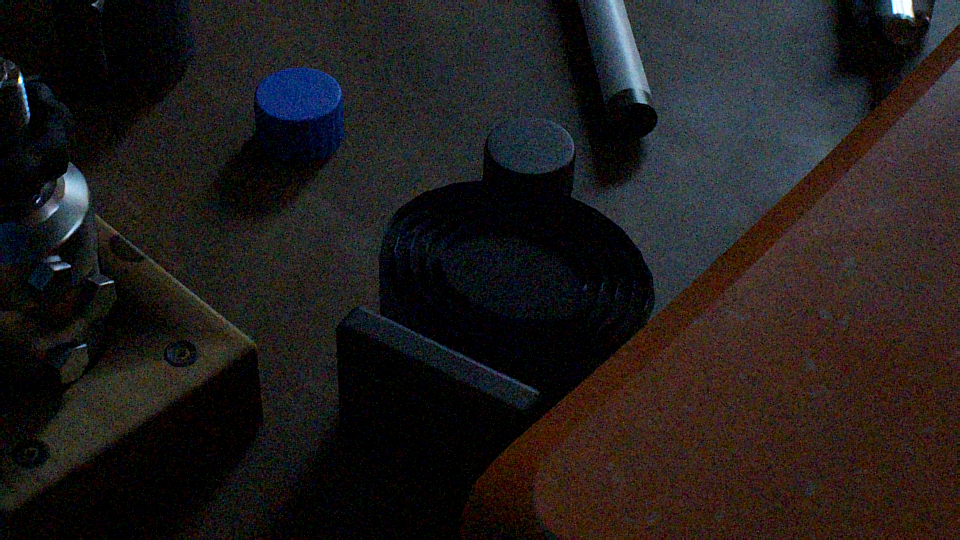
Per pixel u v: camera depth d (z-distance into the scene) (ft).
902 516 0.842
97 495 1.364
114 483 1.374
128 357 1.422
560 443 0.909
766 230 1.043
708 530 0.850
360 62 1.941
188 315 1.459
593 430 0.915
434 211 1.506
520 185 1.517
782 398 0.921
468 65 1.925
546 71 1.908
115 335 1.444
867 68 1.878
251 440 1.495
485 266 1.445
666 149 1.786
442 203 1.511
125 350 1.429
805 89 1.854
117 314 1.465
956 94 1.132
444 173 1.777
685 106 1.843
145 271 1.507
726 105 1.840
